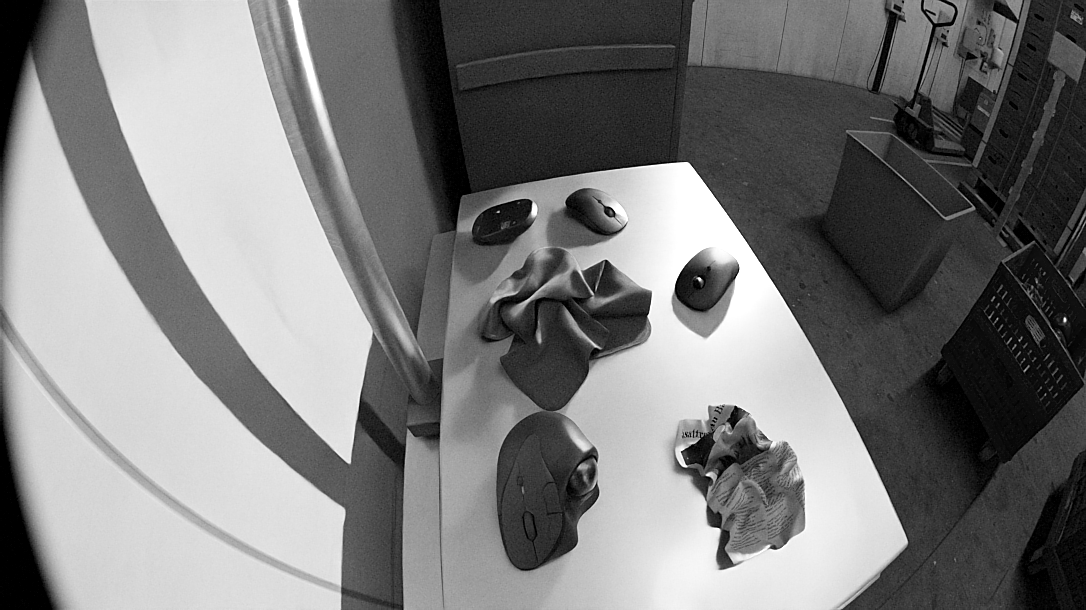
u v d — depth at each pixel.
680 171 0.635
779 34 2.926
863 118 2.589
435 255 0.604
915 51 3.179
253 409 0.197
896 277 1.016
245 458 0.175
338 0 0.354
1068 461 0.508
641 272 0.463
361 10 0.435
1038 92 0.991
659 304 0.428
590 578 0.243
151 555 0.061
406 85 0.691
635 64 0.744
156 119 0.097
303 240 0.306
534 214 0.494
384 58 0.554
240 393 0.185
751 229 1.381
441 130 1.027
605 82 0.780
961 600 0.436
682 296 0.429
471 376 0.362
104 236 0.062
